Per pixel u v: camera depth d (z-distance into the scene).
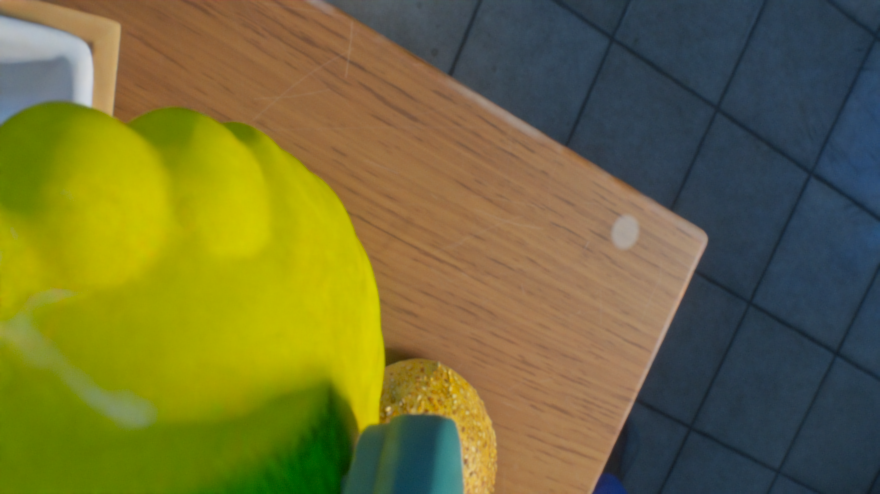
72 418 0.076
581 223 0.329
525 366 0.338
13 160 0.079
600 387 0.348
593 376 0.346
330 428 0.092
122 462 0.077
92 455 0.076
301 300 0.094
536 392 0.342
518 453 0.347
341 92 0.296
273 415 0.086
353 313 0.103
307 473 0.087
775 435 1.379
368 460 0.084
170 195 0.087
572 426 0.350
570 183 0.324
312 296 0.096
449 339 0.328
